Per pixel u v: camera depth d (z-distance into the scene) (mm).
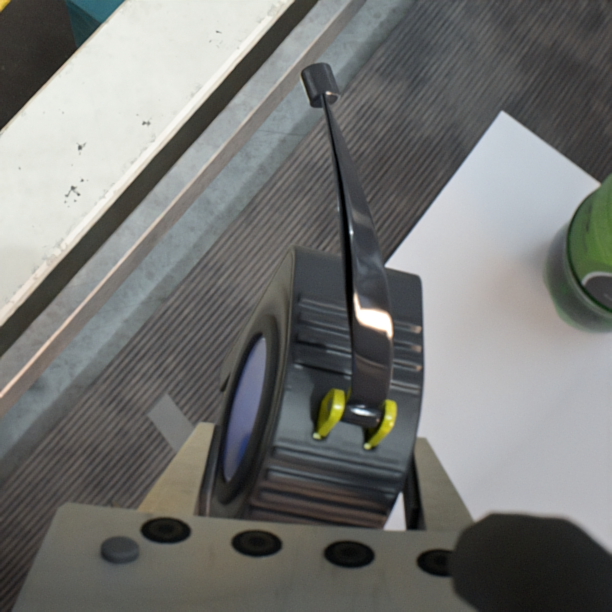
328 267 246
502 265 526
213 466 231
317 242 538
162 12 534
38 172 504
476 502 480
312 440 220
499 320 515
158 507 210
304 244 538
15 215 496
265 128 587
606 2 583
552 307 516
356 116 563
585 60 570
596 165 546
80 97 518
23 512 491
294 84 560
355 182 202
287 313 238
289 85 552
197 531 172
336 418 214
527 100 562
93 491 494
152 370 516
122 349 521
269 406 229
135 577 158
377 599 153
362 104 566
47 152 508
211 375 514
